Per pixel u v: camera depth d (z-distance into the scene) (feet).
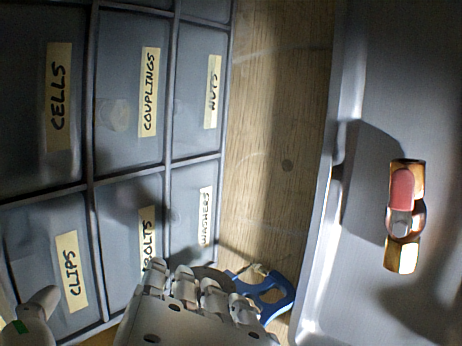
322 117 0.906
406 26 0.696
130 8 0.691
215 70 0.989
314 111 0.917
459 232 0.712
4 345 0.302
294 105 0.950
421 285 0.796
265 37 0.957
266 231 1.097
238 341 0.428
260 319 0.880
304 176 0.977
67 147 0.659
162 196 0.958
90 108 0.681
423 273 0.789
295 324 0.976
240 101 1.059
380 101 0.788
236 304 0.654
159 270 0.643
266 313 0.907
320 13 0.836
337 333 0.988
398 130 0.774
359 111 0.826
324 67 0.870
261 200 1.086
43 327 0.361
